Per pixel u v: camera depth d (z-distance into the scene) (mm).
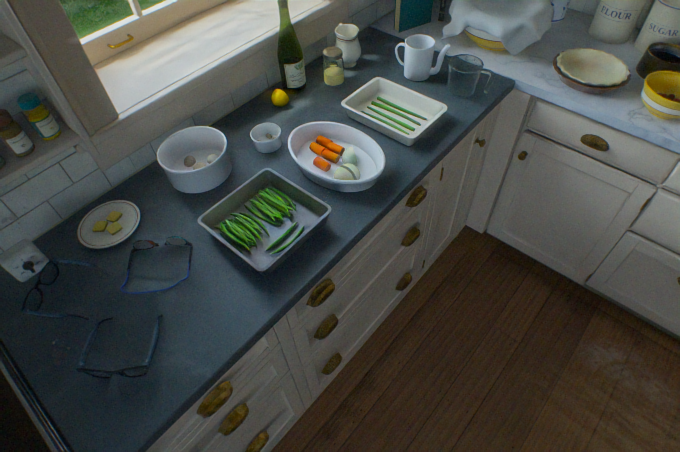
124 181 1201
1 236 1014
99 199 1160
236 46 1284
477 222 2015
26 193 1012
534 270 2021
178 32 1359
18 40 764
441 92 1404
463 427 1601
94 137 1045
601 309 1879
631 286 1680
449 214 1777
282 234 1055
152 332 905
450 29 1525
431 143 1247
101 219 1104
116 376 847
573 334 1812
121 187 1186
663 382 1666
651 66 1374
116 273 1004
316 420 1640
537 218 1783
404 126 1284
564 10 1641
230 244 1037
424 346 1810
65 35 893
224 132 1318
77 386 836
